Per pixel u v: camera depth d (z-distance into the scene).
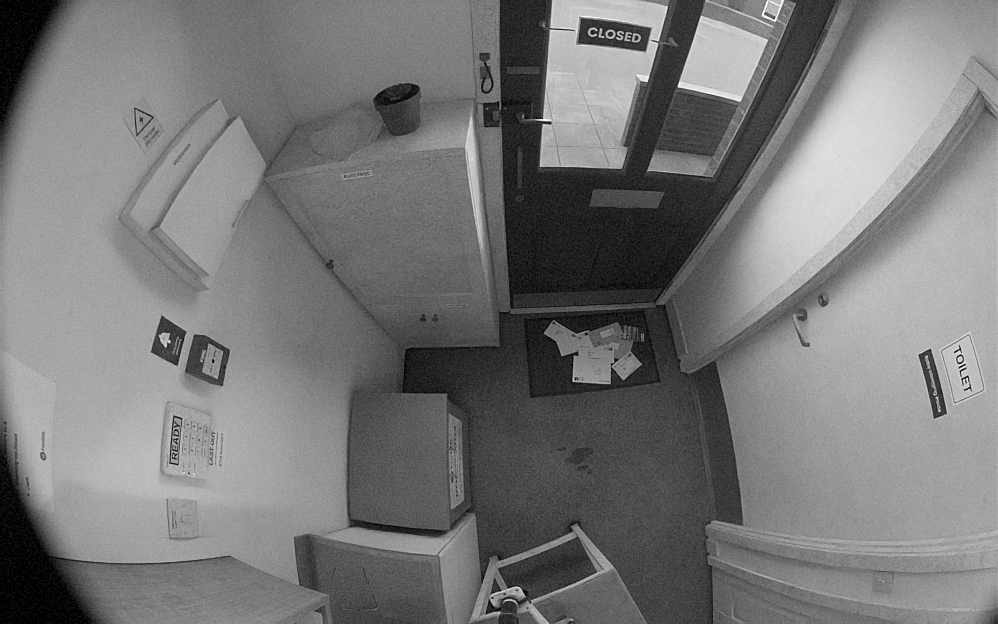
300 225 0.814
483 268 1.129
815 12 0.484
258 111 0.562
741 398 1.374
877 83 0.465
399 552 0.653
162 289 0.324
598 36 0.632
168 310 0.339
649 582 1.235
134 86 0.154
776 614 0.655
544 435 1.672
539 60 0.732
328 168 0.657
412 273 1.131
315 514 0.705
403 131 0.686
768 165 1.067
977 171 0.239
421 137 0.695
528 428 1.687
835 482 0.705
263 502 0.501
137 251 0.255
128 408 0.197
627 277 1.818
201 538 0.254
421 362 1.829
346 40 0.578
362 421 1.075
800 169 0.895
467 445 1.555
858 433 0.663
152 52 0.160
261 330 0.654
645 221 1.390
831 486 0.717
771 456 1.092
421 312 1.396
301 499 0.665
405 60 0.677
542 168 1.104
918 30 0.237
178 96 0.279
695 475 1.569
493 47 0.674
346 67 0.648
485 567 1.264
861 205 0.651
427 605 0.565
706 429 1.669
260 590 0.243
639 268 1.741
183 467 0.282
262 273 0.669
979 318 0.276
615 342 1.970
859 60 0.494
